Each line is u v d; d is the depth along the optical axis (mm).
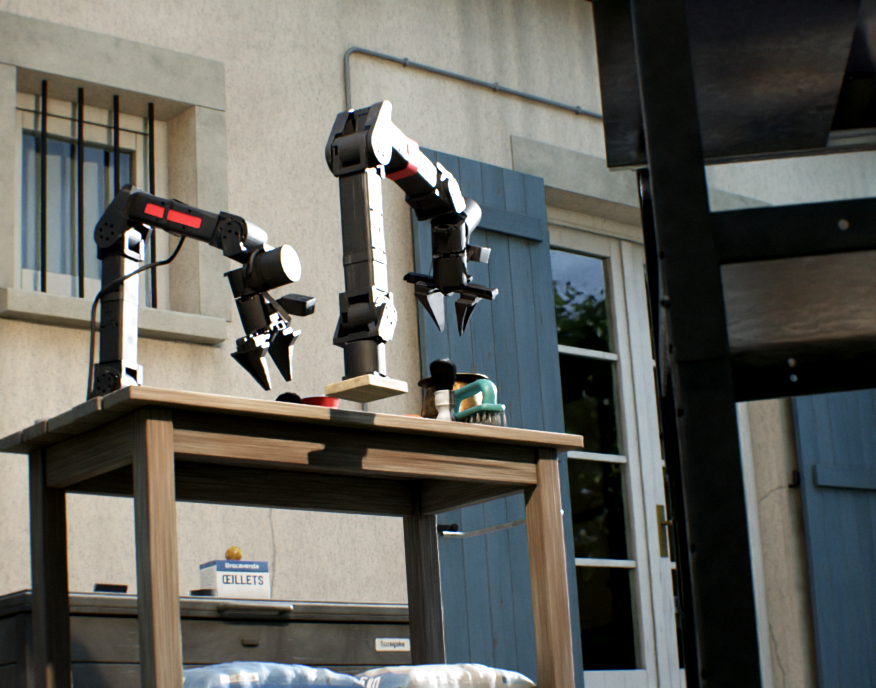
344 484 3122
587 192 6244
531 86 6190
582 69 6394
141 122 5243
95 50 4995
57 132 5047
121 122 5195
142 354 4884
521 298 5804
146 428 2485
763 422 6740
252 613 4168
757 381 2319
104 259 3018
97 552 4646
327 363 5309
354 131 2763
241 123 5299
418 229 5558
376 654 4400
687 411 1650
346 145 2703
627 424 6355
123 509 4730
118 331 2975
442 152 5709
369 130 2702
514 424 5651
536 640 2931
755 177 6941
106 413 2529
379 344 2619
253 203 5261
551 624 2909
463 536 3242
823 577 6539
